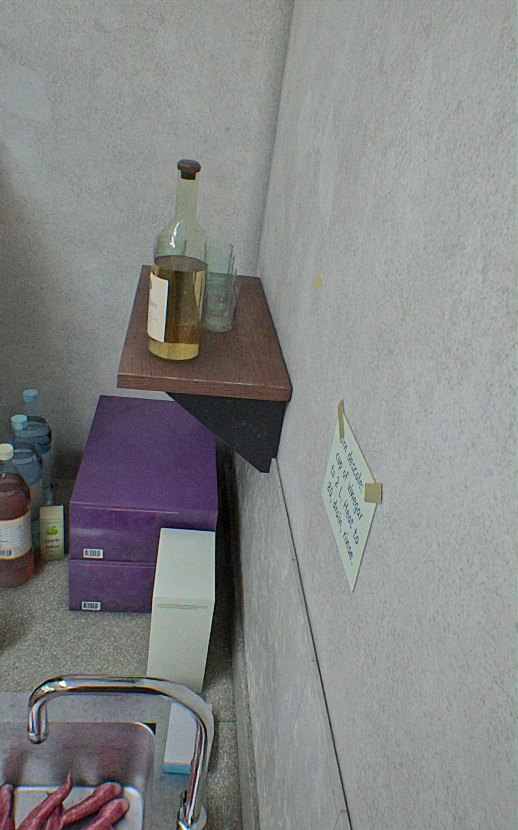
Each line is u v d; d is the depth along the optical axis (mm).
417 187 486
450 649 377
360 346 600
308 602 723
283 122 1186
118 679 709
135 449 1291
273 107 1267
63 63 1198
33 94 1219
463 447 380
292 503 849
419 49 505
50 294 1416
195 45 1202
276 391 901
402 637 449
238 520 1330
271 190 1275
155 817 934
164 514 1149
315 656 667
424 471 433
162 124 1265
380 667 487
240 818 951
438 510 407
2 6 1146
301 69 1037
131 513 1142
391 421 503
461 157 413
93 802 1075
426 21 495
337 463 643
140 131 1267
